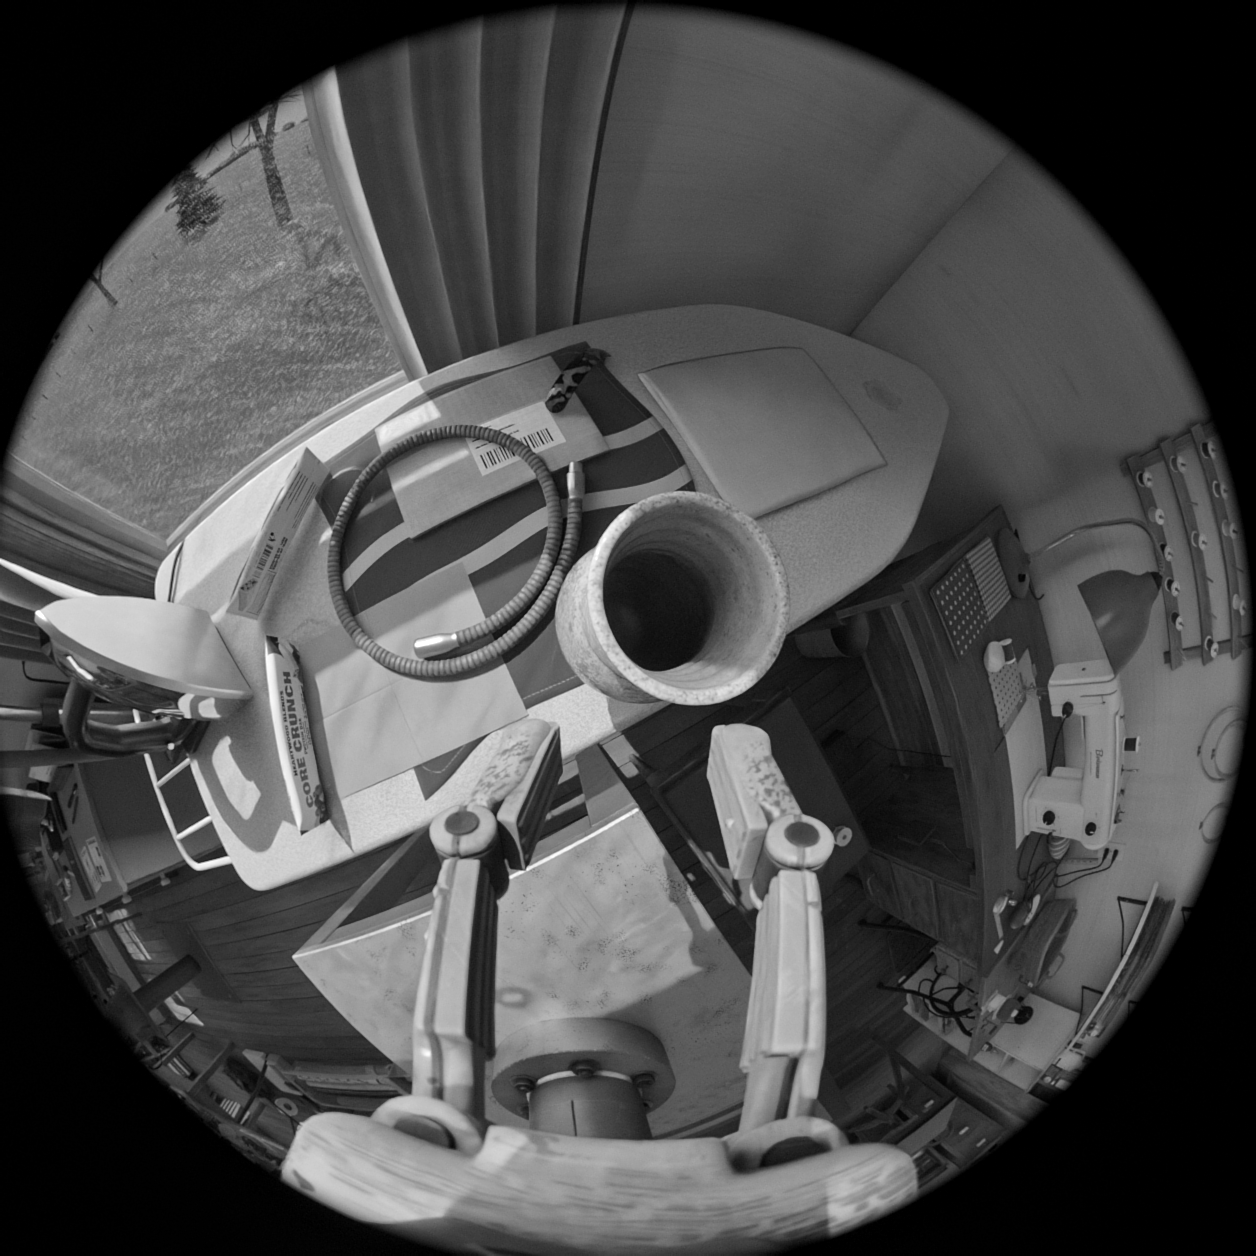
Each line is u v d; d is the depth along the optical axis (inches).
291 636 10.51
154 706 5.70
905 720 47.80
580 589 7.30
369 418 11.70
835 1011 44.38
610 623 11.08
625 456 12.72
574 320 17.49
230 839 9.03
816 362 14.91
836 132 5.47
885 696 50.49
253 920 33.93
